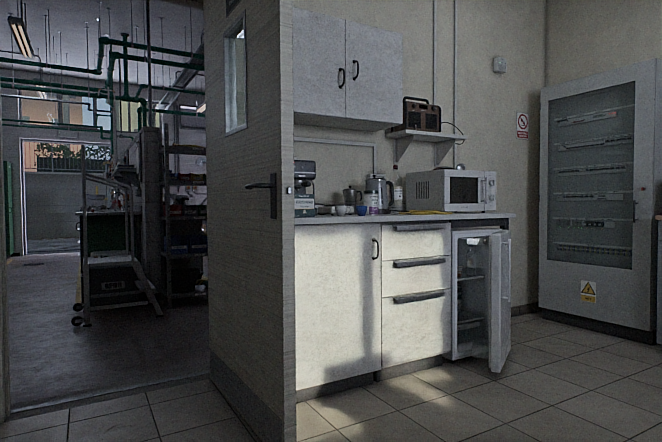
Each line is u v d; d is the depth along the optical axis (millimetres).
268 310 1635
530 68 3685
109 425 1881
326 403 2066
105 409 2028
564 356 2684
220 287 2146
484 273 2794
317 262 2036
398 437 1763
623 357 2664
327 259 2063
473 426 1847
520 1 3597
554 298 3424
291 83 1520
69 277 5810
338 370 2109
